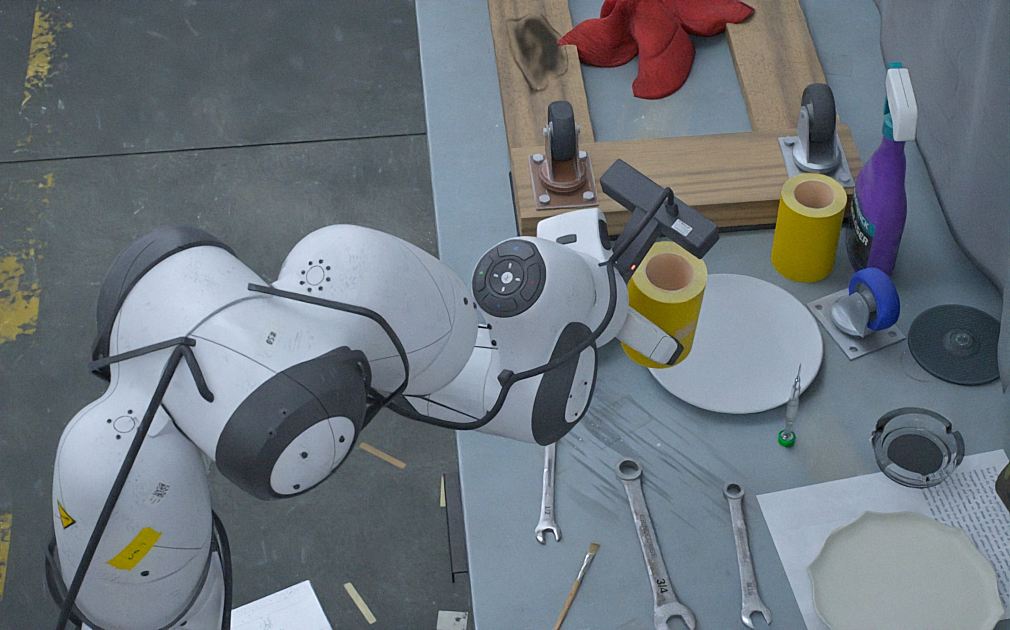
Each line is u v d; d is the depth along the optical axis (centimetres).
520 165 215.6
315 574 281.0
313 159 349.5
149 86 365.0
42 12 382.3
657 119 229.4
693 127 228.3
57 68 369.0
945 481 188.3
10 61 370.6
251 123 357.0
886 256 205.1
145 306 112.3
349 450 113.2
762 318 203.8
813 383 198.0
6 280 326.1
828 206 201.6
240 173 346.6
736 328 202.7
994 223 193.1
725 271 210.2
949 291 208.0
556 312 142.9
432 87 233.8
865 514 183.2
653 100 232.1
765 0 242.4
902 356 200.8
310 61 370.8
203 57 371.7
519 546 182.5
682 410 195.2
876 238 202.9
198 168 347.6
